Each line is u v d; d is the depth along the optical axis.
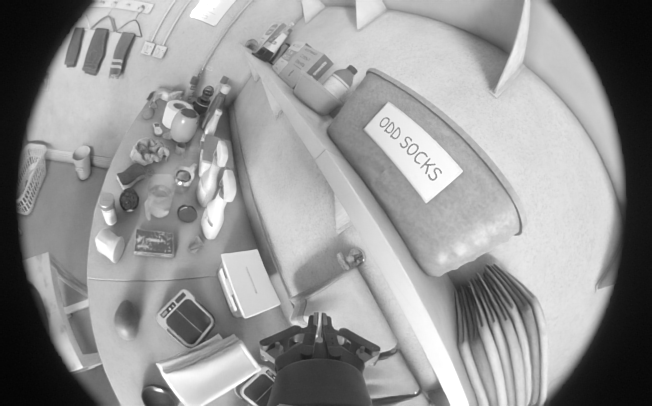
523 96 0.150
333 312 0.307
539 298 0.110
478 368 0.062
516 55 0.100
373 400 0.234
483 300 0.129
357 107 0.185
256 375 0.276
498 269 0.162
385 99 0.160
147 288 0.261
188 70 0.728
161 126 0.574
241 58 0.870
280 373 0.084
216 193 0.647
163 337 0.213
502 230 0.090
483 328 0.084
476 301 0.134
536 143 0.148
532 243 0.153
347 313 0.297
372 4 0.342
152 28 0.306
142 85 0.572
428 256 0.132
